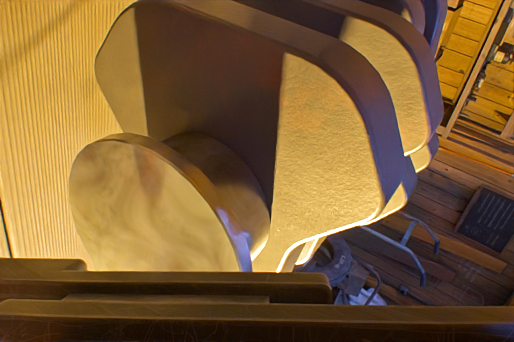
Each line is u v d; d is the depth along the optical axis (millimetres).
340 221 137
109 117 230
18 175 197
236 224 122
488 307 73
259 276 90
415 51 161
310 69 120
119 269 157
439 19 246
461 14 3732
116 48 157
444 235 4682
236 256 121
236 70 134
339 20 167
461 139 4034
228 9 140
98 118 224
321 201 137
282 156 138
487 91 3879
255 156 144
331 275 3229
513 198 4127
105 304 76
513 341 66
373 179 124
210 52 136
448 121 3697
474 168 4221
